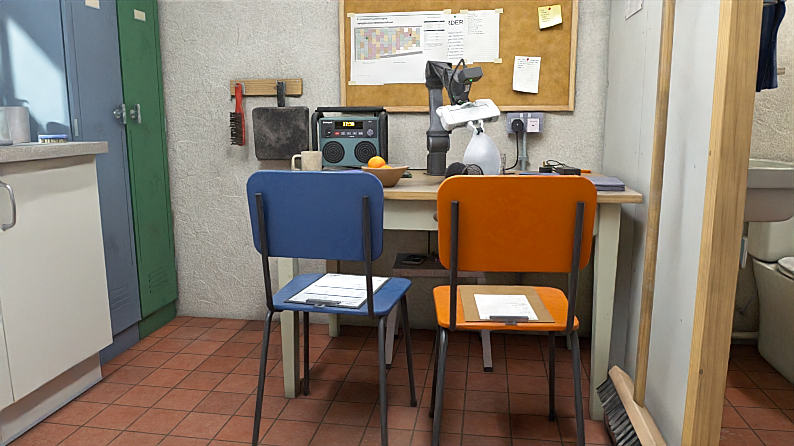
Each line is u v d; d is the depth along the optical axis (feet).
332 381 7.142
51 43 6.765
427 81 7.374
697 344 4.285
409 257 7.743
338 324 8.638
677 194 4.830
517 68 7.963
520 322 4.874
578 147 8.065
